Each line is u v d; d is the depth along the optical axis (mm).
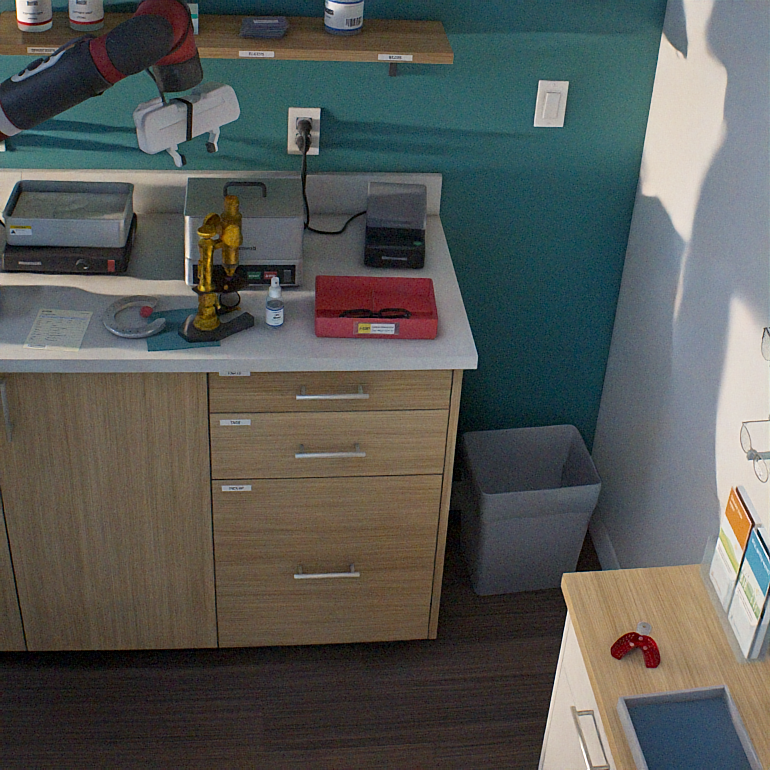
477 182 2928
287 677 2787
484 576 3056
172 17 2055
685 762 1742
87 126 2677
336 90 2752
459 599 3079
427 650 2915
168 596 2615
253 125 2753
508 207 2976
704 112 2571
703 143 2576
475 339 3137
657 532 2834
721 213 2476
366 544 2644
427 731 2697
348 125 2797
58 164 2705
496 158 2908
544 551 3061
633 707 1827
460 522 3336
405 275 2665
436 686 2818
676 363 2727
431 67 2770
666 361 2793
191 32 2153
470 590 3111
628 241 3081
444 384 2480
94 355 2278
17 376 2288
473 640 2960
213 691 2721
